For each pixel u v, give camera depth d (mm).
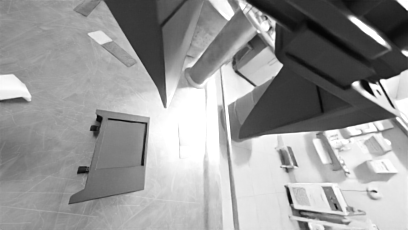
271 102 94
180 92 279
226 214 1174
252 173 1675
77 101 158
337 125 61
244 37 216
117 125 157
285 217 1750
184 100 277
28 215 107
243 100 1475
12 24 149
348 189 1747
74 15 199
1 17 145
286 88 85
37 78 144
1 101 122
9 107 123
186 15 63
